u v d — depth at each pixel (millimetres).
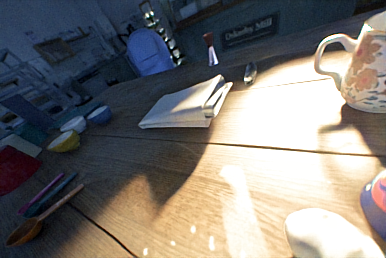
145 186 217
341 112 185
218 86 254
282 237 120
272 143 190
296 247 90
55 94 3061
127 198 213
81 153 387
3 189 362
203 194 173
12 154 377
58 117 2806
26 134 573
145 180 226
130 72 4248
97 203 228
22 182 383
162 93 502
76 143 419
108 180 260
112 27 3989
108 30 3893
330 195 128
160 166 236
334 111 190
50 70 2980
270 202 141
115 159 303
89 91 3275
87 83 3232
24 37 2723
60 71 3212
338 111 188
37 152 518
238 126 237
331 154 154
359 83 155
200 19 1496
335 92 214
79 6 3490
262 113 239
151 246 152
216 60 514
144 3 3405
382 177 99
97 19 3652
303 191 138
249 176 168
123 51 4147
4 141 448
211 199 165
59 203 245
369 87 149
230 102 299
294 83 268
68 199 252
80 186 269
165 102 326
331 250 78
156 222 169
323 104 205
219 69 466
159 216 173
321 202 127
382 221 96
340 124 174
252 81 316
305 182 143
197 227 149
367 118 167
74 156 390
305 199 133
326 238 82
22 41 2703
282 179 153
